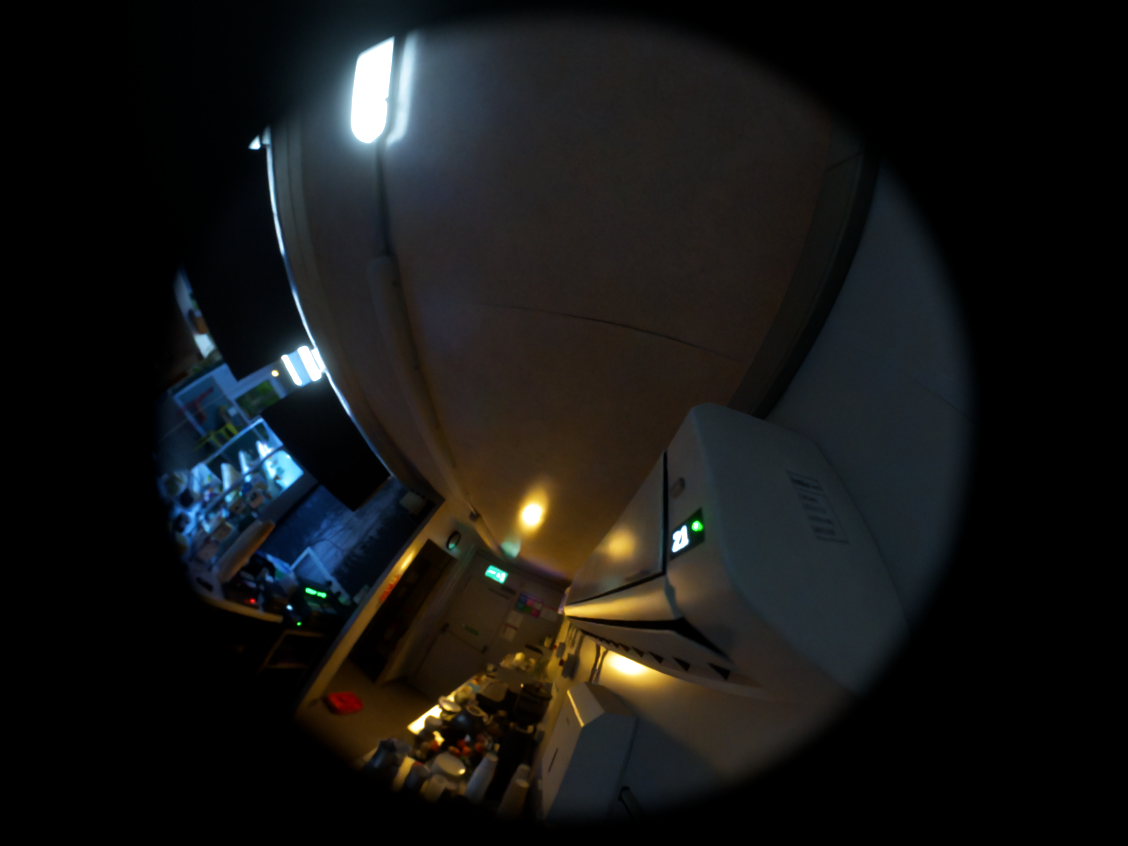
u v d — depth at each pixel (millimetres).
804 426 235
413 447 1353
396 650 1372
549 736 488
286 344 630
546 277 431
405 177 323
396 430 1306
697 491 159
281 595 471
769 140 123
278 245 391
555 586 2849
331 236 488
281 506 1146
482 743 418
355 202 382
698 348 413
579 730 210
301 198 354
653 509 236
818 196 140
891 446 92
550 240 377
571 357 537
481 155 277
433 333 641
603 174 267
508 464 968
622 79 129
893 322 88
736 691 86
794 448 190
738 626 80
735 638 83
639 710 247
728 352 391
